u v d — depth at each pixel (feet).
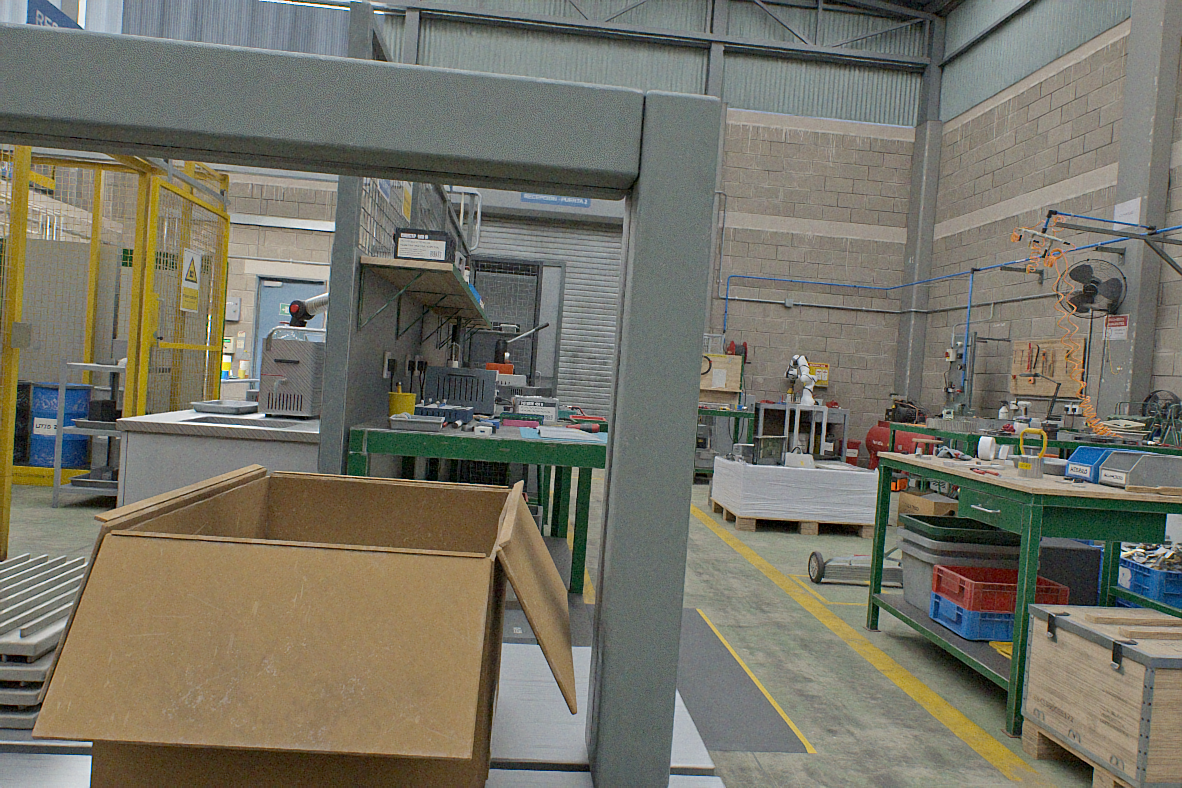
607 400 36.972
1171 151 23.515
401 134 2.021
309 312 12.380
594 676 2.238
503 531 1.867
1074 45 28.043
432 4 35.272
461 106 2.031
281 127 1.997
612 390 2.318
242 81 1.986
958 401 31.159
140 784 1.694
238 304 35.474
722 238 37.339
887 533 21.611
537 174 2.099
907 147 38.026
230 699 1.520
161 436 7.922
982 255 32.875
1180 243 21.992
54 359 21.380
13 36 1.940
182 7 35.170
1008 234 31.204
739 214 37.444
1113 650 7.497
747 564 16.613
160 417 8.358
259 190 35.670
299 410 9.365
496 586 1.874
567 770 2.277
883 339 38.191
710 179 2.088
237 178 35.568
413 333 10.866
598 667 2.178
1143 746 7.139
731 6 37.083
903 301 37.878
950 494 22.092
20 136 2.092
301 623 1.602
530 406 9.122
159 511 1.911
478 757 1.725
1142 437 21.043
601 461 7.160
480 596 1.659
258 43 35.431
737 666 10.455
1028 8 30.869
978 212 33.377
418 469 12.635
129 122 1.967
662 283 2.085
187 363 19.667
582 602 10.297
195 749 1.700
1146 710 7.126
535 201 35.167
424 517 2.669
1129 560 13.546
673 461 2.100
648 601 2.105
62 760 2.076
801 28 37.407
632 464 2.092
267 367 9.322
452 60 36.154
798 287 37.779
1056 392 26.107
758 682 10.010
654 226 2.079
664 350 2.090
